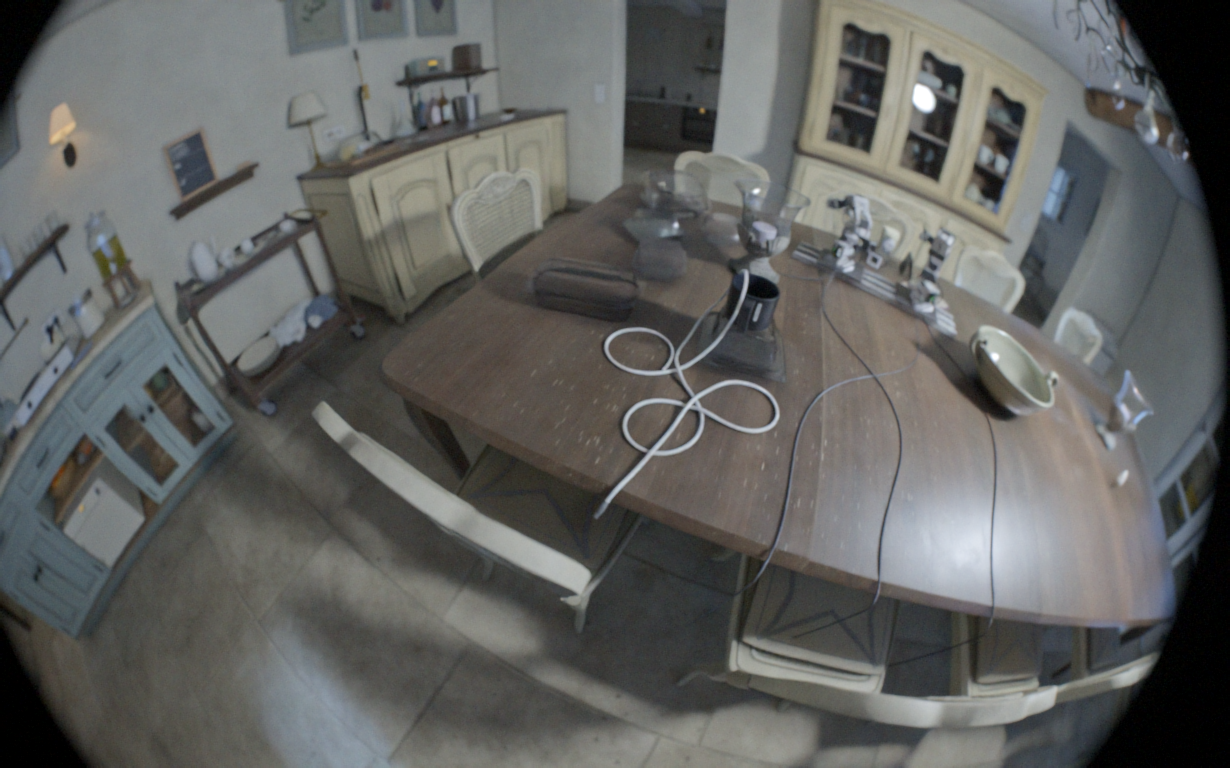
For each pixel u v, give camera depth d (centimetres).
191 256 102.2
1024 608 24.7
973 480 46.1
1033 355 74.5
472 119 241.2
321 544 108.8
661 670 85.3
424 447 144.3
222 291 142.2
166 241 101.1
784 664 51.7
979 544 36.8
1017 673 26.8
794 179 190.7
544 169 270.9
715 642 90.4
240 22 79.0
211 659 62.2
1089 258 99.2
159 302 106.3
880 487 48.7
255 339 171.0
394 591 100.2
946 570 35.7
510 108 250.2
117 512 68.1
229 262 116.1
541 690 81.2
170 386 97.6
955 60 90.1
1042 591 24.8
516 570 58.4
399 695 74.9
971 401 60.9
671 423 60.3
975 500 43.0
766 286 66.1
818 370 69.2
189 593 77.5
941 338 78.9
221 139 108.3
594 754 66.7
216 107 96.4
